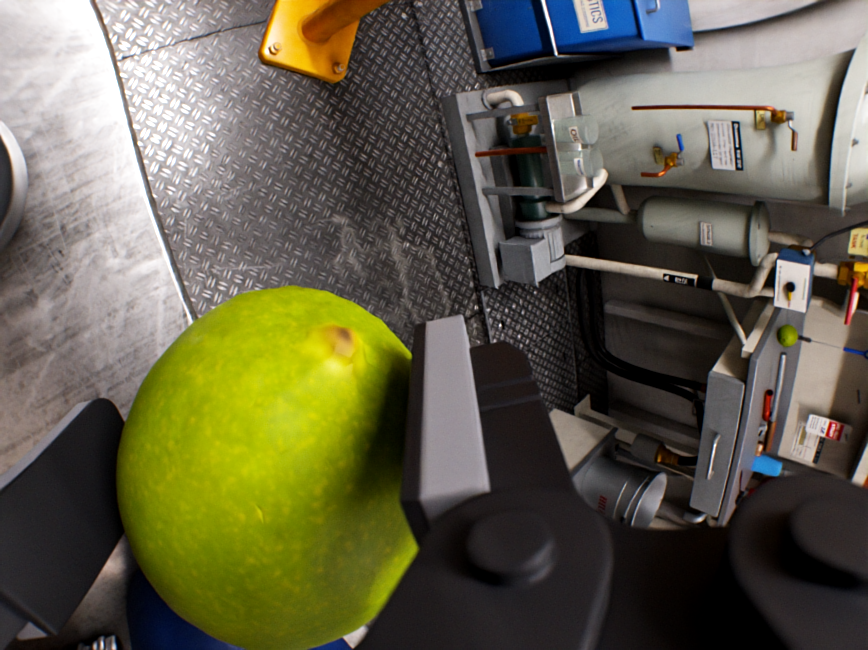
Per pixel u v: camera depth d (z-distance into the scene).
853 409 1.021
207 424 0.051
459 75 1.281
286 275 1.098
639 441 1.491
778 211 1.220
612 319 2.024
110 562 0.161
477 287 1.508
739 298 1.481
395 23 1.107
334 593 0.055
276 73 0.955
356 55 1.067
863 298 1.088
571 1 0.978
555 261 1.372
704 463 1.105
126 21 0.703
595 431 1.756
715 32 1.096
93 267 0.142
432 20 1.175
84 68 0.121
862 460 0.959
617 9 0.900
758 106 0.717
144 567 0.055
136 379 0.162
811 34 0.926
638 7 0.854
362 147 1.147
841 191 0.724
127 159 0.141
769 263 0.938
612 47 1.085
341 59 1.014
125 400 0.160
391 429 0.062
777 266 0.823
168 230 0.894
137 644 0.138
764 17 0.938
